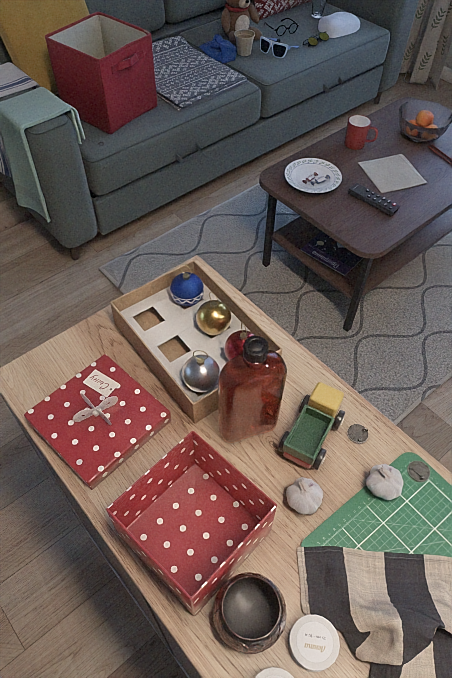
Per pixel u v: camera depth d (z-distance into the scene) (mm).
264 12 2625
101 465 760
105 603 1453
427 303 2118
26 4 1994
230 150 2375
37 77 2092
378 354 1964
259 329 879
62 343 924
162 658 1376
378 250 1658
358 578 689
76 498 760
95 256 2262
